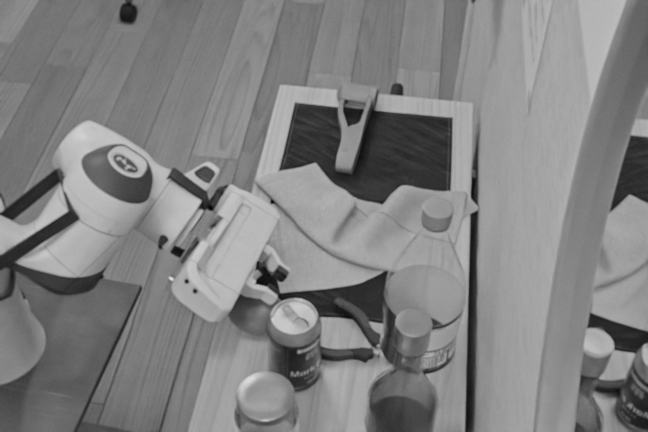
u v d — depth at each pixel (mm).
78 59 3036
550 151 819
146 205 1091
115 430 2055
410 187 1393
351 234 1370
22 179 2631
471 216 1584
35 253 1067
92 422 2083
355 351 1223
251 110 2872
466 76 2131
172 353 2221
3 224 1057
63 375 1401
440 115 1591
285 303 1147
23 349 1386
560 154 766
